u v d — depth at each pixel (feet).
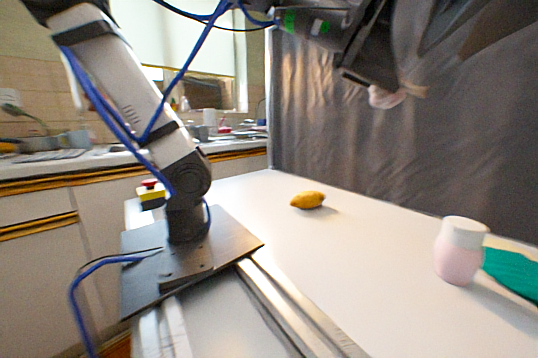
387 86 0.827
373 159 1.817
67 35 0.639
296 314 0.646
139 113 0.793
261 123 5.388
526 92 1.070
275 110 2.822
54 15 0.636
